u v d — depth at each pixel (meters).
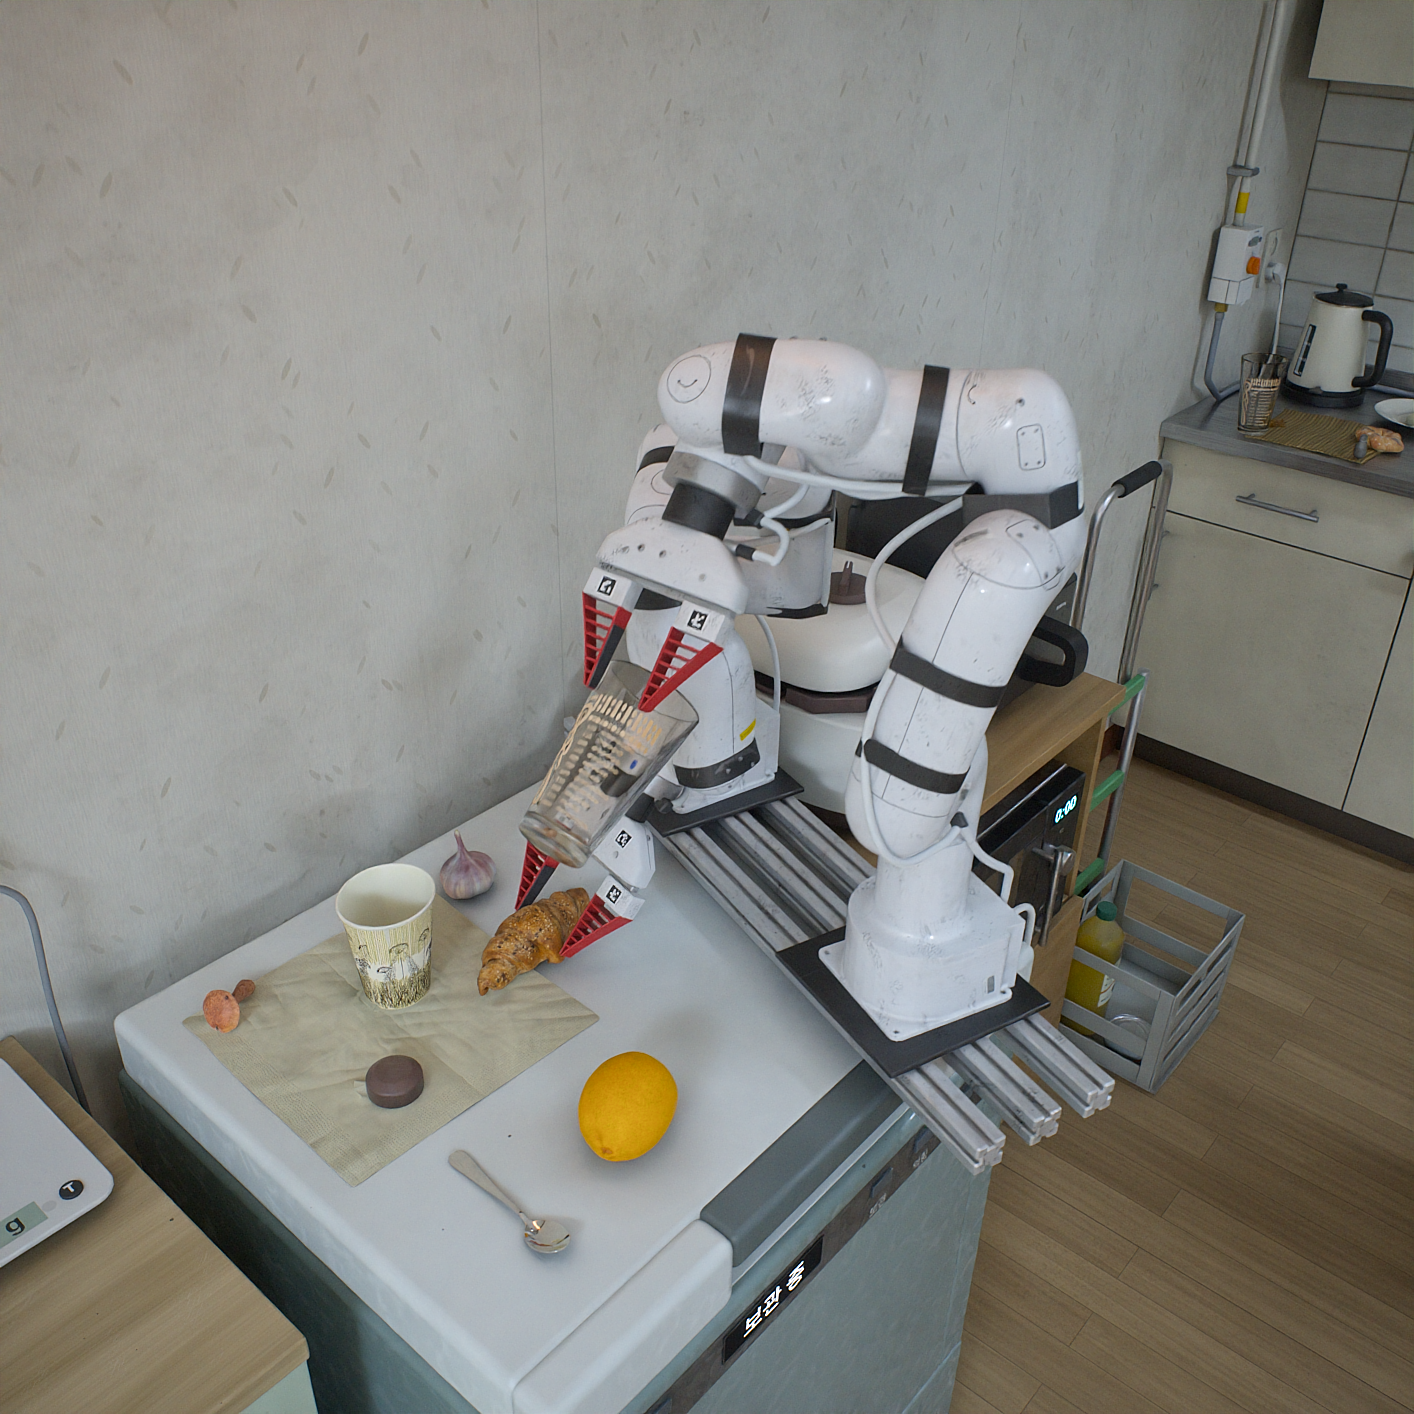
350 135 1.198
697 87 1.499
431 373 1.357
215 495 1.220
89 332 1.083
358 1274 1.036
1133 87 2.258
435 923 1.345
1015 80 1.979
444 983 1.269
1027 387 0.927
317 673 1.378
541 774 1.704
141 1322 0.987
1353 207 2.975
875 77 1.730
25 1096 1.149
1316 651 2.838
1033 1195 2.160
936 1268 1.461
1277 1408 1.851
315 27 1.138
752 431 0.976
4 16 0.957
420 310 1.321
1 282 1.019
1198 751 3.110
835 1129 1.126
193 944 1.376
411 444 1.369
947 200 1.952
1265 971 2.630
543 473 1.525
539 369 1.466
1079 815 2.077
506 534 1.514
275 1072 1.168
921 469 0.975
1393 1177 2.199
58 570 1.132
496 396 1.433
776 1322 1.160
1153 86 2.311
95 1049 1.328
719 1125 1.128
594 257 1.470
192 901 1.357
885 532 1.786
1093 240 2.337
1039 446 0.930
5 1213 1.046
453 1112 1.133
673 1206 1.056
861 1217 1.228
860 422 0.956
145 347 1.123
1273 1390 1.874
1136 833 3.022
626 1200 1.061
